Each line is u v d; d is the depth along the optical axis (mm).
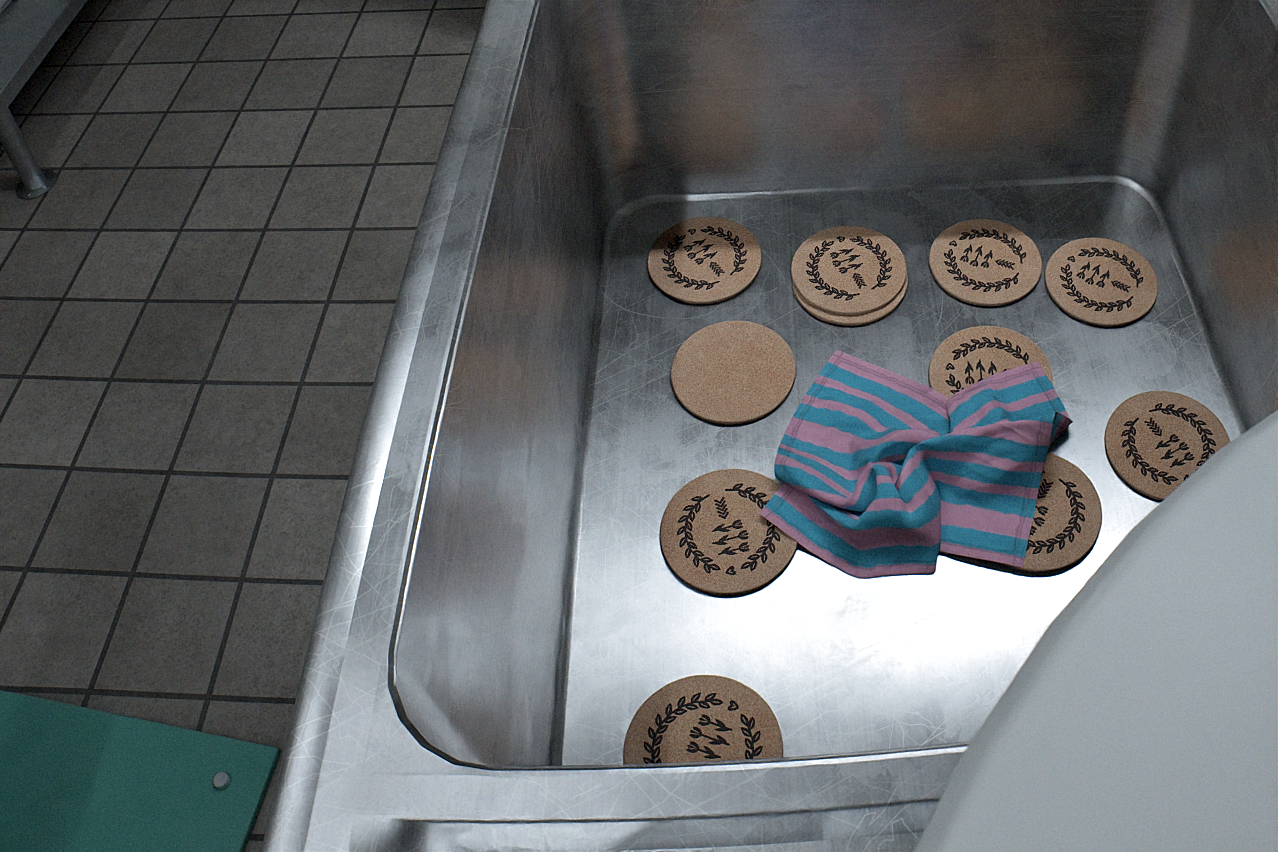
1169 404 855
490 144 676
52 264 1663
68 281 1638
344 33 2220
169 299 1630
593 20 909
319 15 2267
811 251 973
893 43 963
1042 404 851
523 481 647
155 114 1986
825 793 384
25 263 1659
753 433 830
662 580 728
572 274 844
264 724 1124
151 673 1153
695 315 922
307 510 1361
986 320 928
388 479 485
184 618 1216
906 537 741
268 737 1112
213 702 1136
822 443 824
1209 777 137
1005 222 1022
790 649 691
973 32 965
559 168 831
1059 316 933
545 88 805
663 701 653
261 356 1559
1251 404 833
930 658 689
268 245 1740
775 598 721
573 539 746
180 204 1800
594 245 940
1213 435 831
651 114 978
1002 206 1039
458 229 617
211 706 1132
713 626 702
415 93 2076
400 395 524
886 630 705
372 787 371
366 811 364
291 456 1426
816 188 1044
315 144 1946
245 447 1429
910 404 854
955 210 1033
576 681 664
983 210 1034
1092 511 776
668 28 931
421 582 460
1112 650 156
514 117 711
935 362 884
